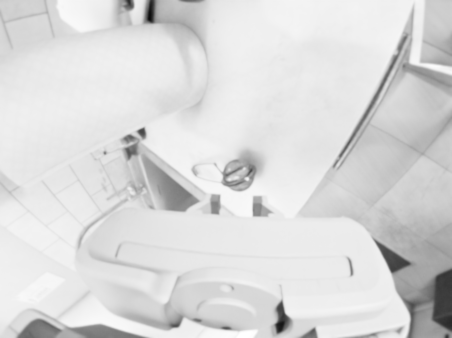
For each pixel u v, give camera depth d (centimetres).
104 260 8.4
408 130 65.0
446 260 69.5
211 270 7.4
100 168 60.0
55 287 63.3
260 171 24.4
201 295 7.6
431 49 43.2
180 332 79.6
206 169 33.1
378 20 8.5
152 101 17.4
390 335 5.2
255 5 13.3
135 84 14.9
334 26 10.7
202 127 27.7
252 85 18.4
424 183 68.3
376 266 7.7
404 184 76.7
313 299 6.8
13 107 8.3
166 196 78.9
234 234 11.2
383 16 8.1
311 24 11.6
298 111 16.6
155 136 40.4
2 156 8.5
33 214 44.6
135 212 13.4
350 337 5.8
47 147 11.2
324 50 12.2
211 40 18.3
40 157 11.1
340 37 10.8
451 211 61.1
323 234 10.7
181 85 19.1
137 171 66.3
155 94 17.1
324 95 14.2
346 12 9.5
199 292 7.5
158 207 78.7
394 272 101.4
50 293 61.9
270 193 25.3
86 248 8.8
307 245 10.0
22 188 38.9
